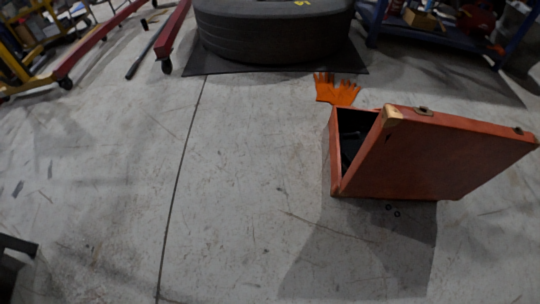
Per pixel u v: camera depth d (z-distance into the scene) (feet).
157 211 2.230
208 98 3.206
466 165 1.300
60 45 5.370
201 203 2.293
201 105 3.126
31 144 2.828
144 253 1.962
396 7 3.896
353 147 2.621
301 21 2.843
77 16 5.457
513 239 1.820
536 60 3.403
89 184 2.398
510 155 1.106
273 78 3.438
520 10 3.113
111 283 1.750
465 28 3.877
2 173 2.462
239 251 2.014
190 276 1.862
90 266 1.822
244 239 2.081
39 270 1.696
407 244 1.975
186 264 1.927
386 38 4.400
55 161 2.608
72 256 1.857
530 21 2.651
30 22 4.188
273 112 3.013
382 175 1.563
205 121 2.946
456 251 1.864
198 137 2.793
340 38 3.510
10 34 4.283
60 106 3.369
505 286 1.532
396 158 1.349
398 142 1.205
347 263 1.920
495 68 3.974
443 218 2.095
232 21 2.907
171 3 6.097
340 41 3.583
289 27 2.900
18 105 3.596
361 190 1.826
